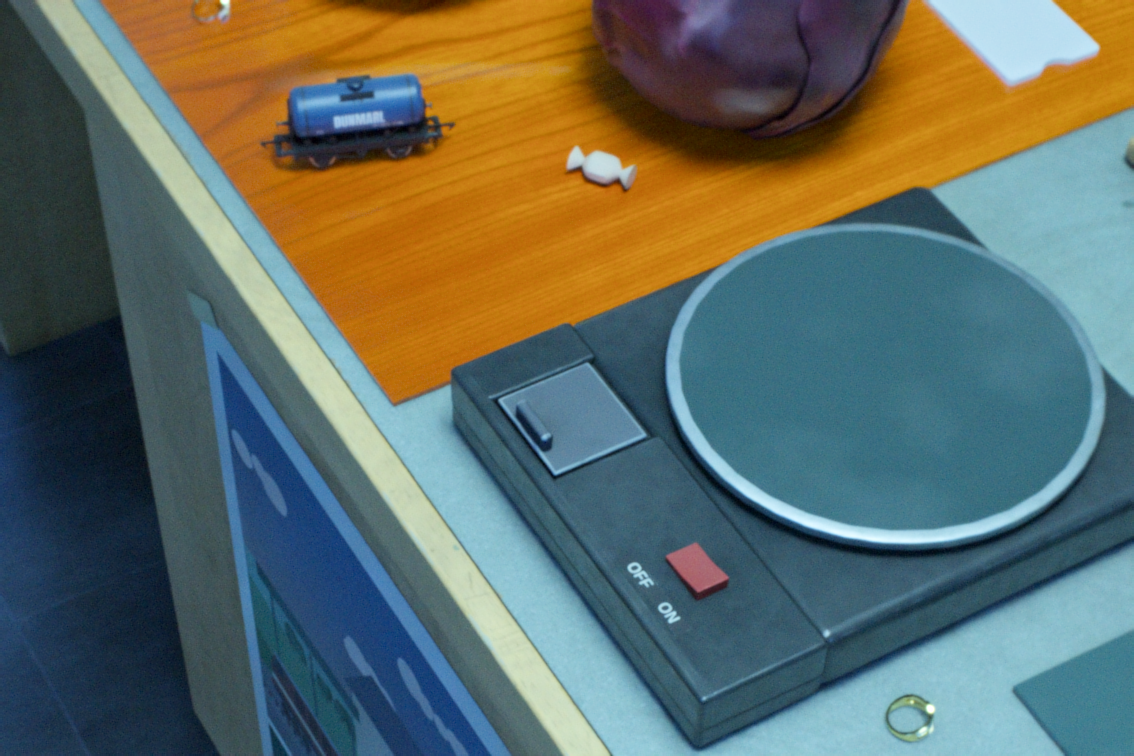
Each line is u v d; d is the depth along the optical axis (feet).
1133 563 3.496
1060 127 4.060
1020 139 4.041
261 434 4.502
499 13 4.239
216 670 5.931
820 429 3.427
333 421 3.666
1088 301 3.823
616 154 4.014
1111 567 3.491
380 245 3.879
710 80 3.757
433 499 3.566
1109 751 3.278
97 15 4.251
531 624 3.425
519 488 3.486
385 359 3.725
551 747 3.332
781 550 3.341
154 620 7.195
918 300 3.586
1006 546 3.349
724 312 3.569
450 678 4.016
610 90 4.113
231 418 4.668
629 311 3.623
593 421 3.487
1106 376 3.548
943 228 3.736
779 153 4.017
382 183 3.969
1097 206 3.957
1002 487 3.362
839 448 3.405
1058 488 3.364
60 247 7.600
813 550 3.341
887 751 3.293
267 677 5.390
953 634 3.416
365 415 3.672
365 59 4.162
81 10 4.261
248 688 5.654
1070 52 4.158
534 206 3.936
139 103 4.107
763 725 3.319
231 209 3.946
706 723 3.230
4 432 7.653
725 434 3.421
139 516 7.442
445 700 4.102
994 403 3.459
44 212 7.455
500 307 3.794
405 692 4.326
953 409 3.452
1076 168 4.014
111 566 7.321
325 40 4.193
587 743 3.300
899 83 4.127
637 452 3.451
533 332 3.761
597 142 4.032
